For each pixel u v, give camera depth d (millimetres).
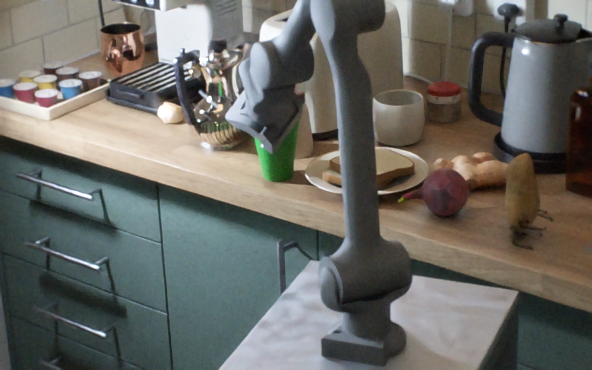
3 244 2845
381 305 1841
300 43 1862
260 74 1920
